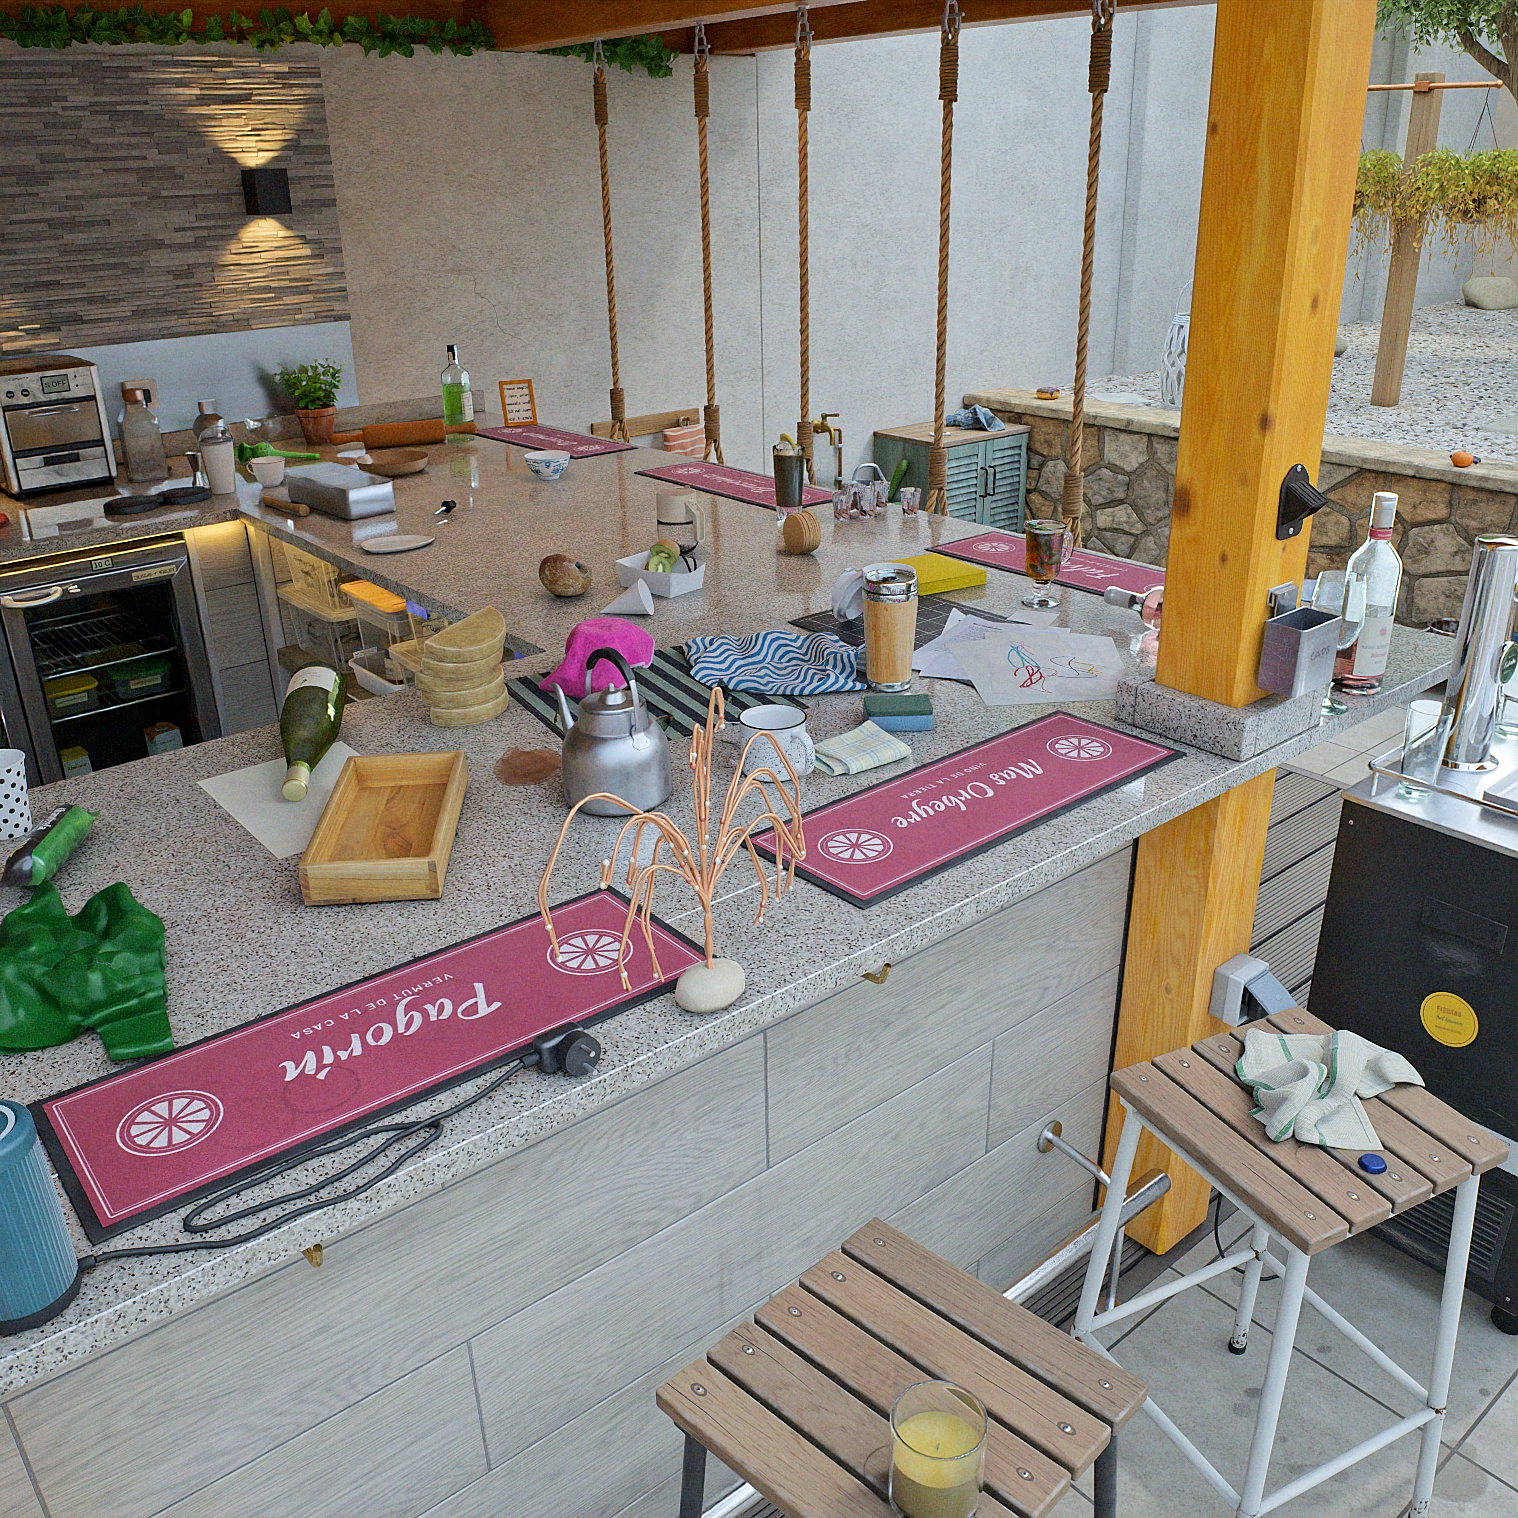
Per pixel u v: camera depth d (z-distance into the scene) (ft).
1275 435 5.506
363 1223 4.286
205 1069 3.976
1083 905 6.513
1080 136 20.045
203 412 11.882
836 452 18.817
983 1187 6.726
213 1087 3.896
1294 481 5.682
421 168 13.863
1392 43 24.725
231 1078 3.935
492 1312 4.780
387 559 9.318
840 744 6.039
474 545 9.616
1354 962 6.717
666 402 16.738
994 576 8.648
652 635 7.674
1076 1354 4.101
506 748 6.211
